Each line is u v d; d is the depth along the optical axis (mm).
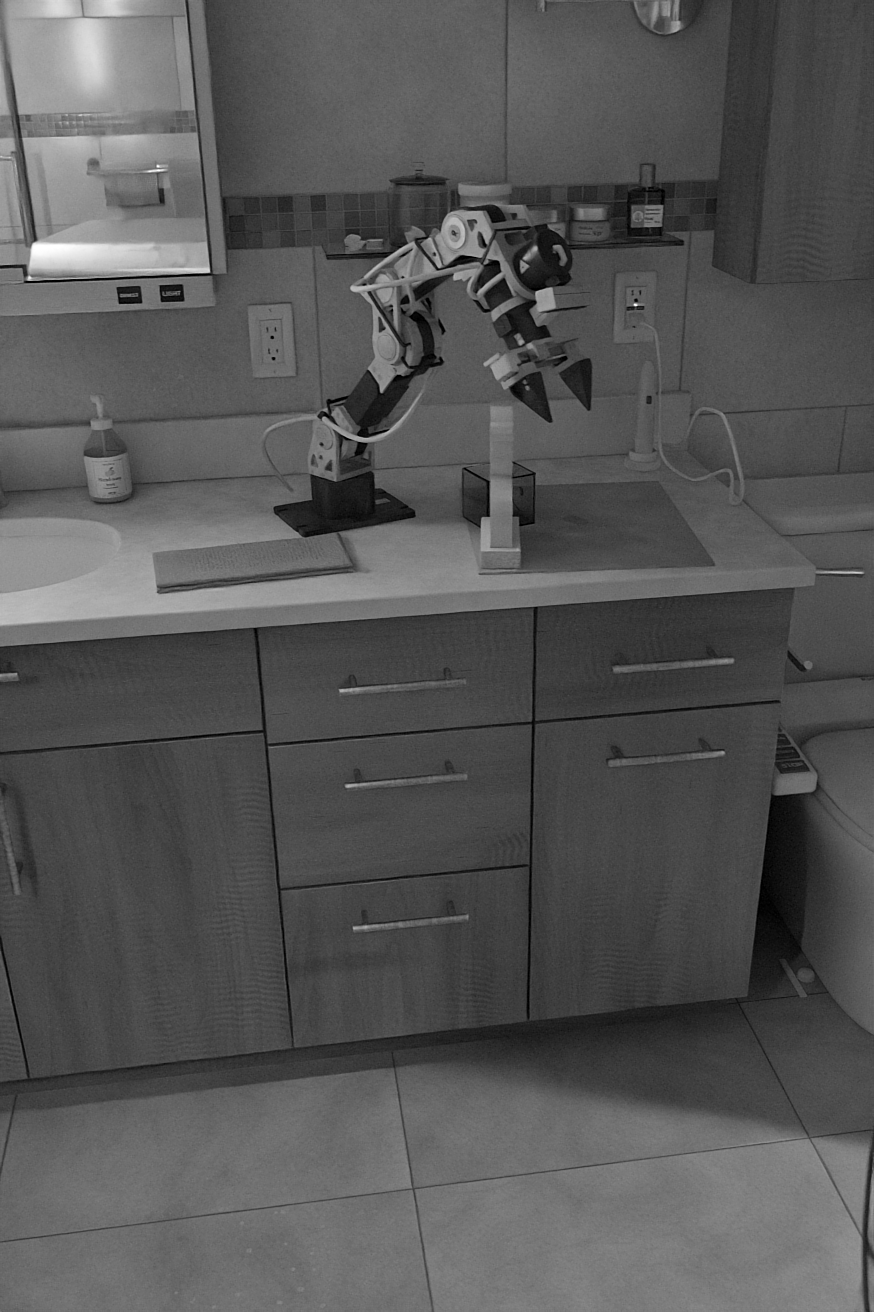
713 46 1905
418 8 1827
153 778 1710
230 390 2028
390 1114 1963
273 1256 1737
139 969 1845
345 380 2047
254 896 1818
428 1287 1691
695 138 1960
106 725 1666
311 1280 1702
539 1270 1709
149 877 1778
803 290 2089
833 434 2209
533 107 1907
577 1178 1846
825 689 2133
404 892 1852
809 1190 1819
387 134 1895
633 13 1870
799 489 2137
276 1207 1810
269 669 1664
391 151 1906
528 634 1695
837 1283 1683
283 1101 1992
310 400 2053
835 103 1781
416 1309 1660
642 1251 1733
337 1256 1735
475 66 1871
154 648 1628
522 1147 1900
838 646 2160
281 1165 1878
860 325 2129
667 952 1973
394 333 1637
